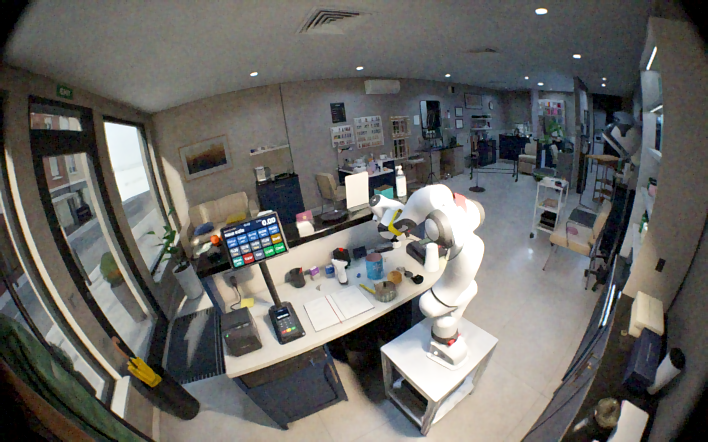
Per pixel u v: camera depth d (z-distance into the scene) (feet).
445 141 19.719
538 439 1.403
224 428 3.203
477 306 6.026
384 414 3.648
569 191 12.714
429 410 2.565
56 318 1.551
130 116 6.369
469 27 5.746
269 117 12.455
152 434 2.297
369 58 9.883
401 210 3.337
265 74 9.545
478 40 6.937
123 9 1.539
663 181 1.097
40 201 1.582
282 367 2.874
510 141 22.893
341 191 13.518
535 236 8.668
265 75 9.717
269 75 9.903
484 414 3.097
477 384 3.483
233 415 3.572
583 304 4.593
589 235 5.315
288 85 12.388
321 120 14.035
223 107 10.974
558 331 4.227
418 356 3.065
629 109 9.967
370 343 5.198
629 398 0.626
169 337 5.716
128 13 1.724
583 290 5.056
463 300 2.602
